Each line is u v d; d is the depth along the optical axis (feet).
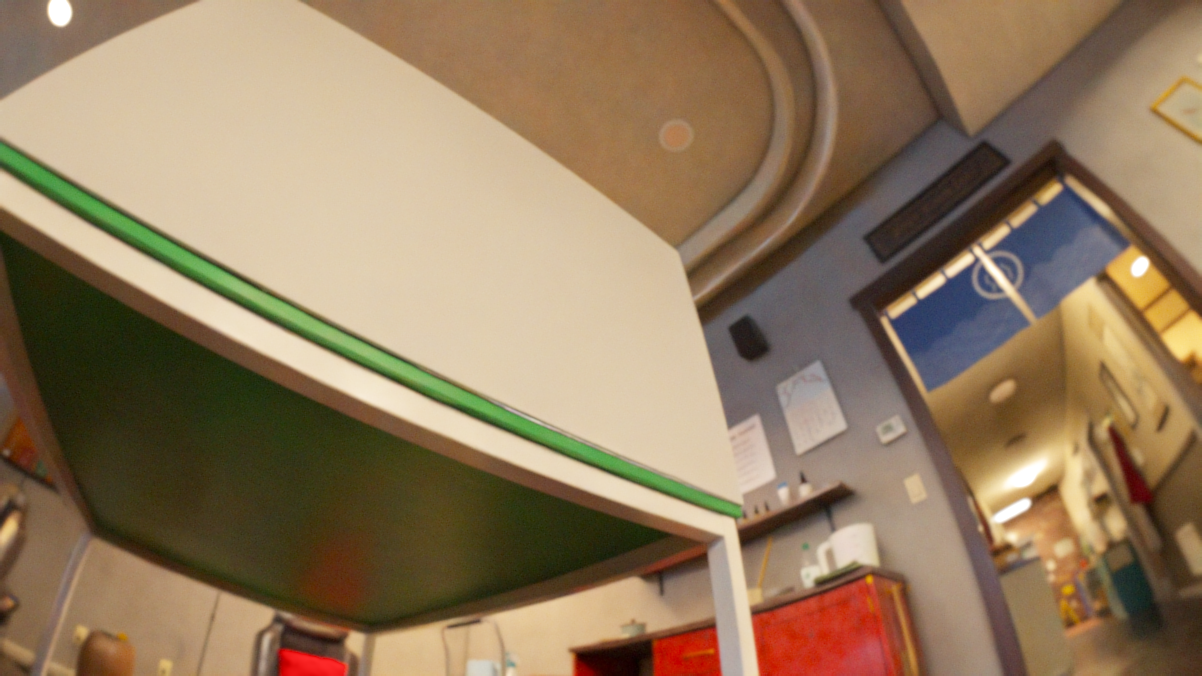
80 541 3.317
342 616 4.581
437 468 1.871
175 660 7.262
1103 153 4.093
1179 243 2.906
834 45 6.555
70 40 6.104
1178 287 2.942
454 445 1.518
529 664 9.671
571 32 6.822
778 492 7.249
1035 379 11.256
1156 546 6.099
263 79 1.782
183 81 1.475
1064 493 19.368
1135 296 8.358
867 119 7.408
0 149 0.875
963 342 5.702
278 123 1.696
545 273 2.269
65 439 2.107
